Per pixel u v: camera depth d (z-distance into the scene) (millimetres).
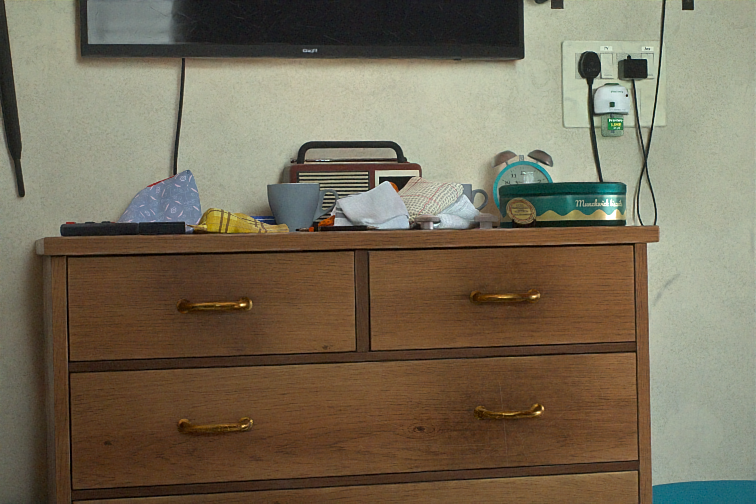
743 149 2958
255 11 2683
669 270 2926
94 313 2273
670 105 2927
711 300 2943
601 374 2436
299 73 2780
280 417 2330
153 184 2580
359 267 2358
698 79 2939
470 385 2392
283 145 2773
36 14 2684
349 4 2718
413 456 2373
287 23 2695
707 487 2893
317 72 2787
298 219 2543
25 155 2680
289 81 2776
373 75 2808
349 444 2352
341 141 2714
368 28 2725
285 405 2332
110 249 2253
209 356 2336
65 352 2264
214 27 2668
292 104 2777
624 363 2444
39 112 2685
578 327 2428
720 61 2948
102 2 2629
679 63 2931
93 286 2273
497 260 2401
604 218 2449
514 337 2406
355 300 2359
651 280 2918
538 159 2728
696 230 2937
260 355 2334
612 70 2892
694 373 2936
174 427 2297
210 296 2308
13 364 2675
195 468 2303
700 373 2938
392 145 2732
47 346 2489
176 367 2301
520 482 2408
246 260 2320
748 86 2960
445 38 2754
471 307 2392
